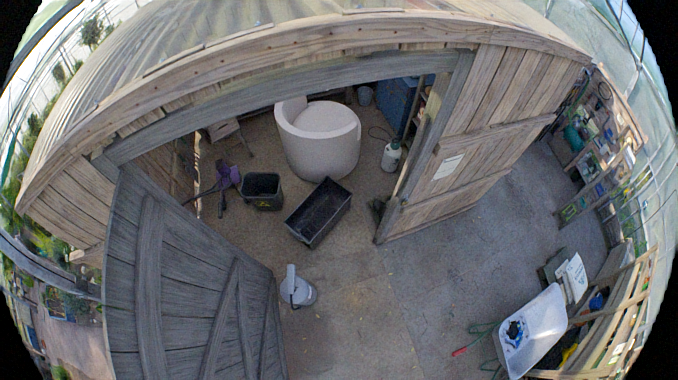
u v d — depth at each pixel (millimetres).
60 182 383
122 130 411
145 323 426
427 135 888
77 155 347
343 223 2406
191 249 819
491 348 1709
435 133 882
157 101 378
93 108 321
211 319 829
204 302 816
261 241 2330
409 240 2305
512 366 1248
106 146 431
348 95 3018
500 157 1401
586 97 1973
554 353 1273
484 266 2130
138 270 473
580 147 2253
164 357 441
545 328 1338
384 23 405
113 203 440
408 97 2238
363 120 3023
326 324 1959
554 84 794
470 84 680
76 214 523
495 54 572
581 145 2231
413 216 1831
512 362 1297
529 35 470
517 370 1157
